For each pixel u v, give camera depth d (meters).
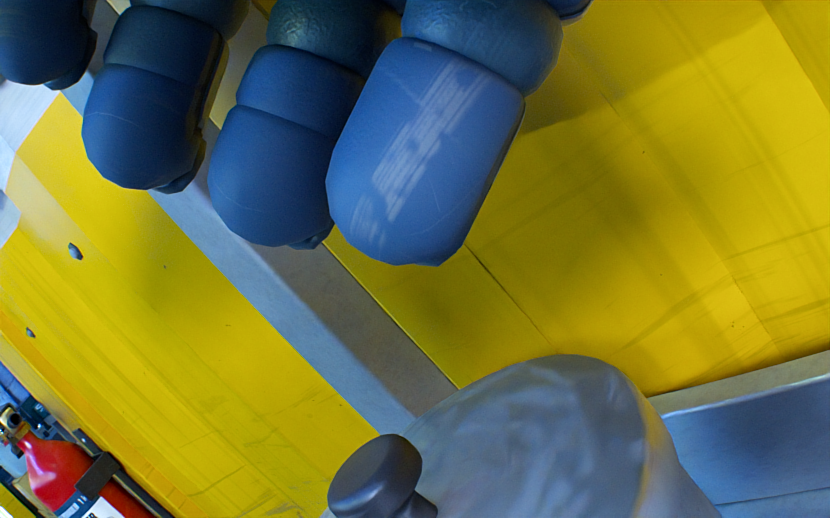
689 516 0.146
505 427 0.180
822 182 0.226
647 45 0.230
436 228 0.056
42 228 0.492
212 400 0.524
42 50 0.063
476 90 0.053
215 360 0.482
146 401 0.677
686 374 0.292
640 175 0.261
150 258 0.456
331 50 0.064
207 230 0.264
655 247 0.271
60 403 0.734
